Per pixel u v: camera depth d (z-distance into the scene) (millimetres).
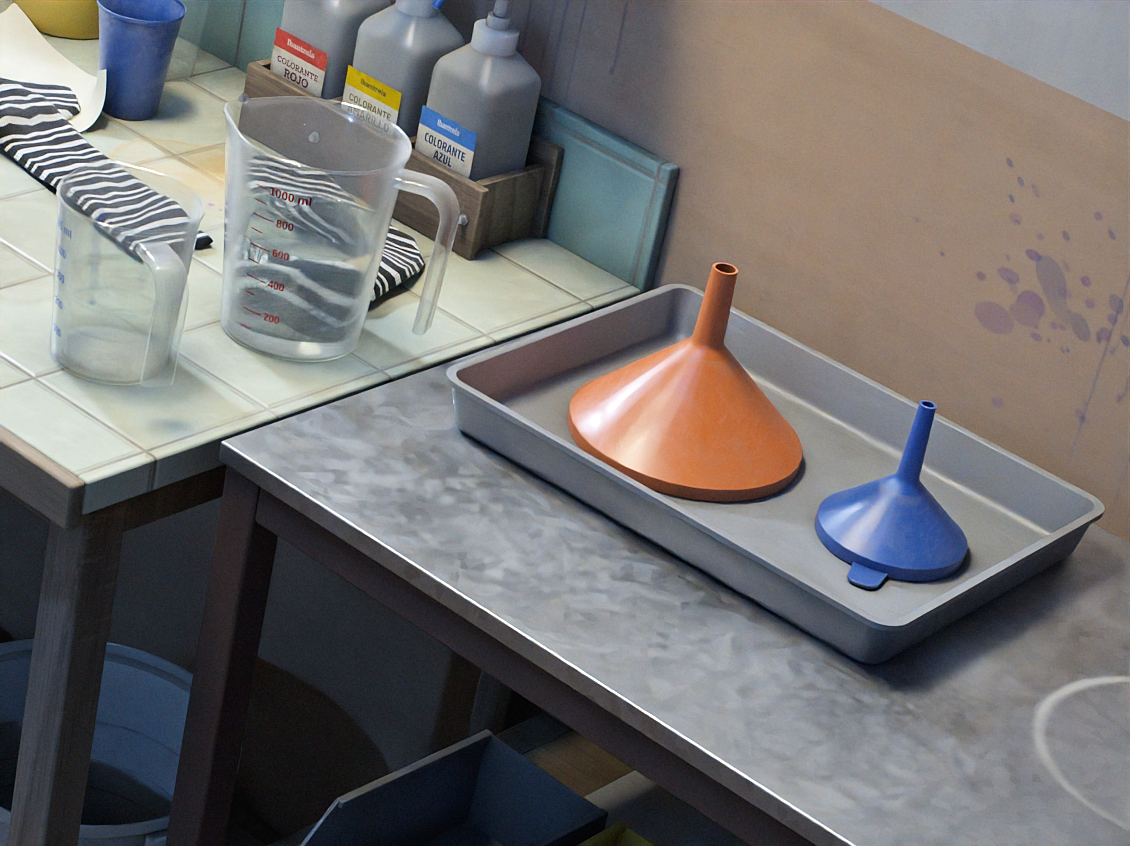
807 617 1891
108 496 1936
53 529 1973
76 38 2515
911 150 2135
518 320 2225
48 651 2010
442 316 2207
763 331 2176
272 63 2390
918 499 1988
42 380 2015
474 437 2031
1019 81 2064
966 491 2095
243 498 1976
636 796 2360
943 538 1990
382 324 2178
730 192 2248
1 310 2087
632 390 2045
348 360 2121
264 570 2013
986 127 2090
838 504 2007
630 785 2372
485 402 2001
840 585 1955
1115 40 2009
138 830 2314
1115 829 1778
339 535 1920
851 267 2194
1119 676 1929
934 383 2174
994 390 2142
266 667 2723
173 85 2473
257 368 2085
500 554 1914
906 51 2117
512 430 2001
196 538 2740
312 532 1944
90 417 1985
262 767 2762
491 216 2304
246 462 1959
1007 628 1954
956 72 2095
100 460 1940
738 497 2022
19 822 2080
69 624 1988
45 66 2455
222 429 2004
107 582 1993
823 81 2168
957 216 2124
